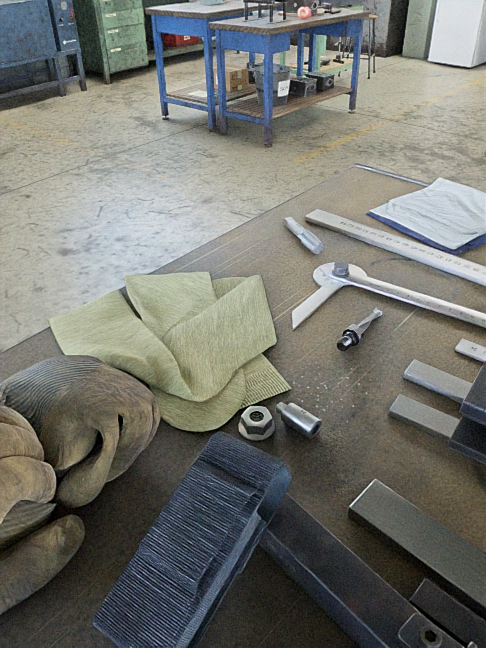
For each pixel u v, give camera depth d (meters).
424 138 3.889
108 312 0.473
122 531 0.304
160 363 0.393
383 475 0.332
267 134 3.716
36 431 0.329
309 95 4.139
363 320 0.449
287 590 0.274
